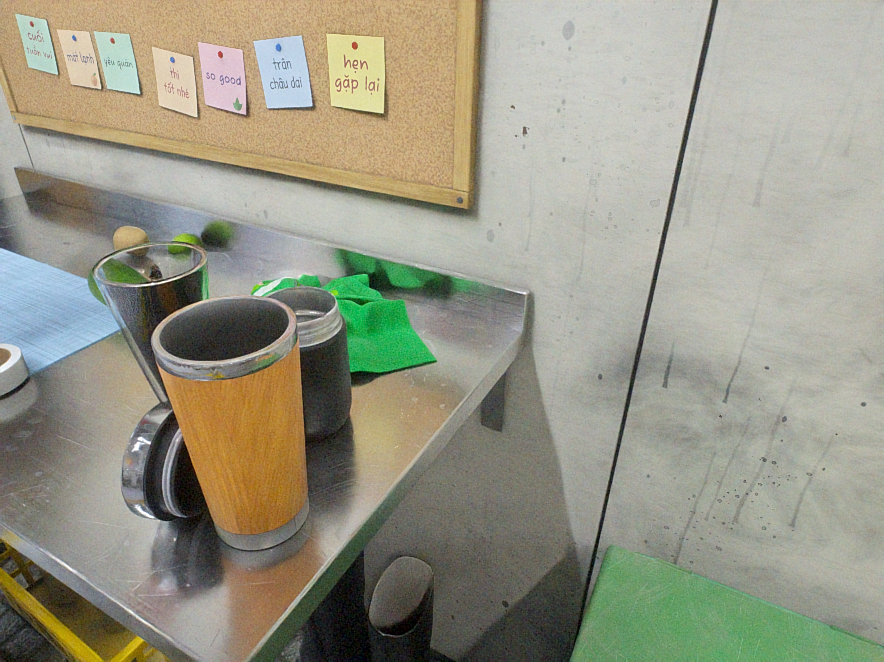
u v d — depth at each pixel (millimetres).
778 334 574
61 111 959
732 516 690
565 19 543
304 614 410
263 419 371
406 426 552
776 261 546
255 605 394
